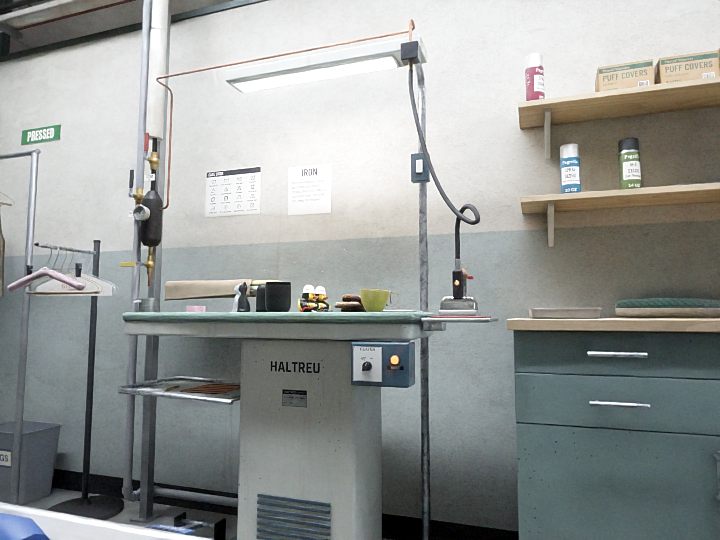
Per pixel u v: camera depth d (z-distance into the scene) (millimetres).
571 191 1764
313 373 1631
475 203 2016
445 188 2061
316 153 2268
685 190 1583
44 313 2724
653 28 1857
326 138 2258
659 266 1784
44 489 2446
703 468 1270
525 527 1394
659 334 1328
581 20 1943
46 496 2458
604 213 1857
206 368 2359
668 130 1812
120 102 2676
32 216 2351
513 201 1968
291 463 1630
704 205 1754
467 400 1960
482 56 2058
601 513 1336
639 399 1330
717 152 1755
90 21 3977
